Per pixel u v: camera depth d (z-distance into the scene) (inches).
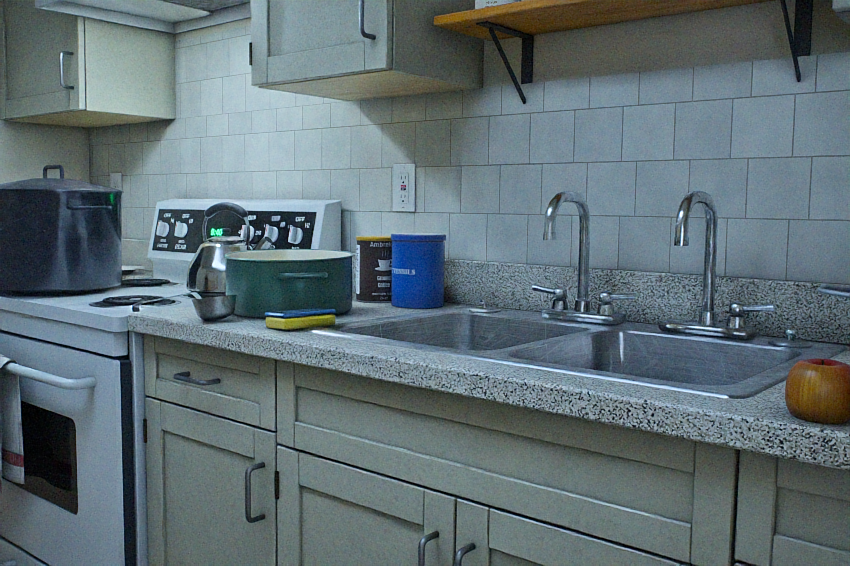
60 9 89.98
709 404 37.34
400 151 79.36
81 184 81.22
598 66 65.87
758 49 57.93
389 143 80.20
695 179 61.08
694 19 60.69
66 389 67.10
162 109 101.26
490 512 45.87
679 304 61.90
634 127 63.90
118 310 69.91
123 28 96.60
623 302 64.82
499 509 45.77
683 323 57.94
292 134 89.05
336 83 71.23
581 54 66.76
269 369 57.35
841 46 54.52
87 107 93.93
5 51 104.69
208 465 63.25
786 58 56.48
